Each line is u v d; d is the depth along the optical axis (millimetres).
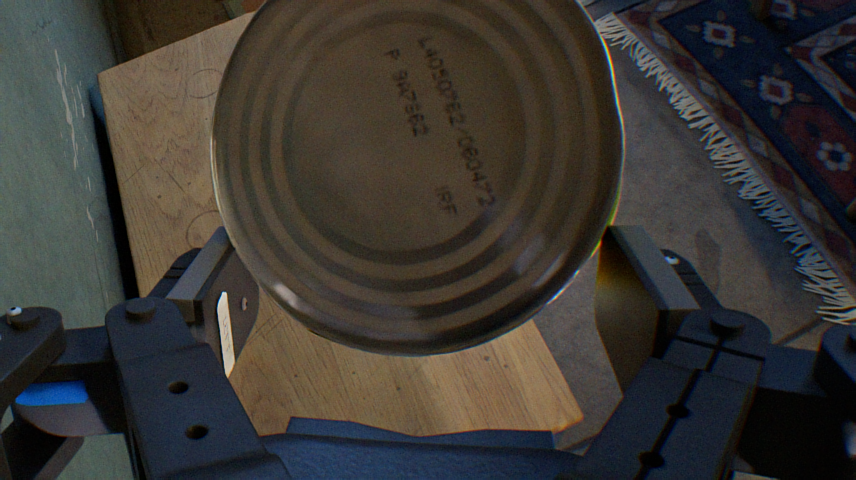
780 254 938
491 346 681
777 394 65
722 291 954
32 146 789
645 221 1093
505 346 674
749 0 1265
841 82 1051
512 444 67
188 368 82
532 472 61
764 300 909
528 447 66
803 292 882
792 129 1051
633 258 99
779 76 1127
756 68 1163
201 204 957
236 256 132
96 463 599
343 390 716
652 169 1146
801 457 63
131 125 1112
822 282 871
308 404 721
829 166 974
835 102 1035
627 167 1172
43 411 108
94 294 805
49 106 935
